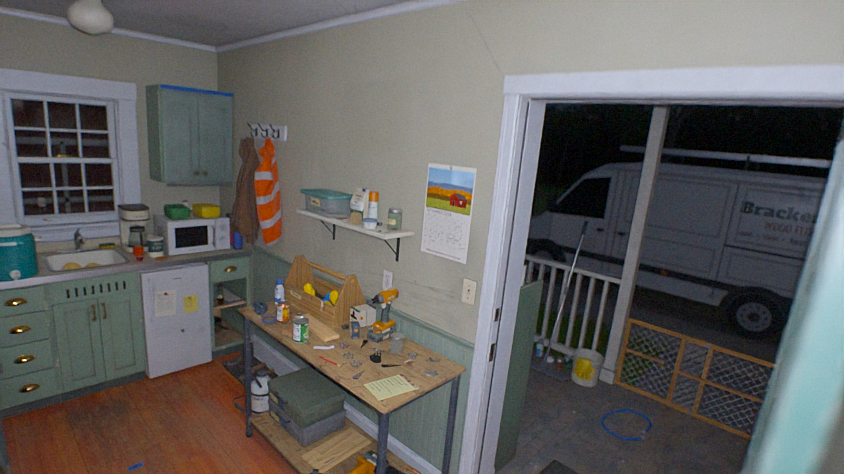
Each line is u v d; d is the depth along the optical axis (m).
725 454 2.809
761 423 1.171
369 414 2.621
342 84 2.444
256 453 2.517
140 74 3.161
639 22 1.373
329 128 2.573
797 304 1.090
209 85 3.530
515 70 1.697
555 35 1.569
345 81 2.423
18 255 2.395
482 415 2.034
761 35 1.163
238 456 2.480
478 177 1.878
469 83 1.854
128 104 3.132
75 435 2.510
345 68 2.410
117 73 3.057
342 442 2.455
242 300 3.595
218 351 3.536
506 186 1.770
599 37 1.464
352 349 2.090
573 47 1.530
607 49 1.451
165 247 3.129
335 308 2.302
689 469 2.648
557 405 3.255
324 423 2.467
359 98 2.357
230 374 3.317
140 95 3.192
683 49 1.298
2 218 2.752
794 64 1.122
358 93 2.358
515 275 1.967
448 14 1.887
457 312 2.048
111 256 3.153
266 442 2.616
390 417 2.484
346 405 2.763
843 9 1.041
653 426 3.071
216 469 2.367
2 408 2.515
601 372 3.667
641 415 3.182
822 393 0.414
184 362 3.246
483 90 1.810
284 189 3.009
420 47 2.018
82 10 2.057
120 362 2.943
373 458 2.259
